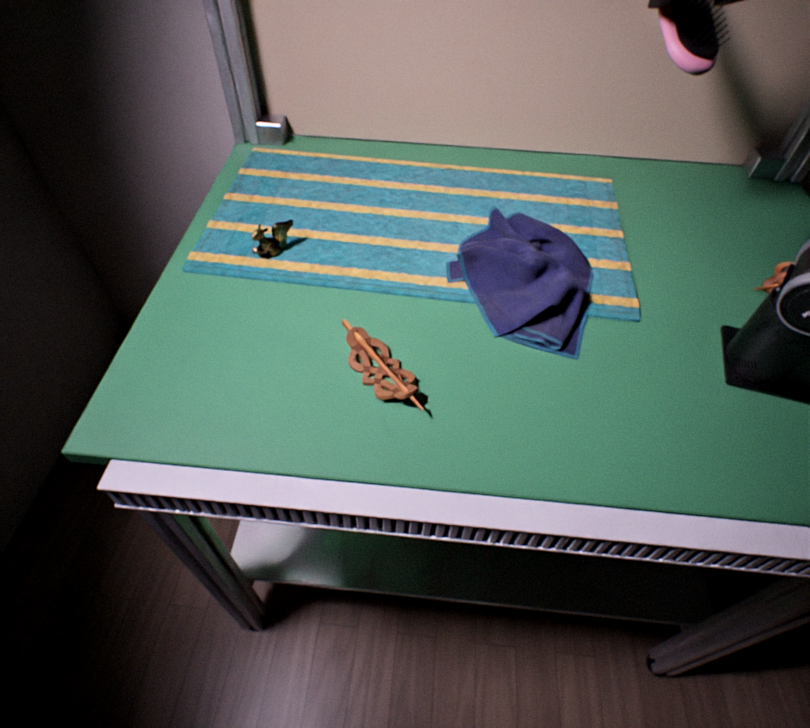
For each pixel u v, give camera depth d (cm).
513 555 100.8
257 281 66.8
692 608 95.6
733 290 67.7
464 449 52.2
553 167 85.2
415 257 69.8
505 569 99.1
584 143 86.4
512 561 100.1
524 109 83.0
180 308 63.5
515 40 75.7
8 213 113.8
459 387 57.0
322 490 49.5
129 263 141.3
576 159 86.9
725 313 65.1
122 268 143.1
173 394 55.6
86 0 92.6
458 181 81.3
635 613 94.8
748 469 51.6
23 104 109.1
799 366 55.2
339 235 72.3
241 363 58.4
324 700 104.9
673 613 94.9
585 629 114.2
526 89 80.7
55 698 104.1
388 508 48.5
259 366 58.2
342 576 97.6
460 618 115.0
